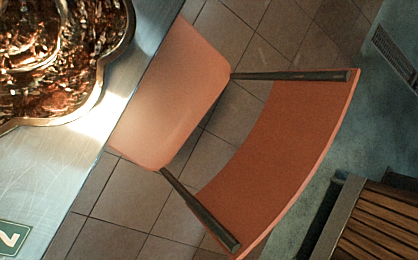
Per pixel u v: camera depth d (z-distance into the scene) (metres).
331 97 0.414
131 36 0.233
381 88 1.706
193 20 1.090
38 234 0.305
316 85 0.449
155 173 1.118
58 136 0.299
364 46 1.574
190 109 0.679
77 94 0.246
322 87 0.436
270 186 0.411
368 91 1.653
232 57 1.196
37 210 0.301
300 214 1.549
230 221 0.403
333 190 1.649
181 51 0.645
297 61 1.365
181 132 0.676
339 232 1.343
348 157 1.665
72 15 0.278
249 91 1.263
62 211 0.313
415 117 1.932
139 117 0.625
